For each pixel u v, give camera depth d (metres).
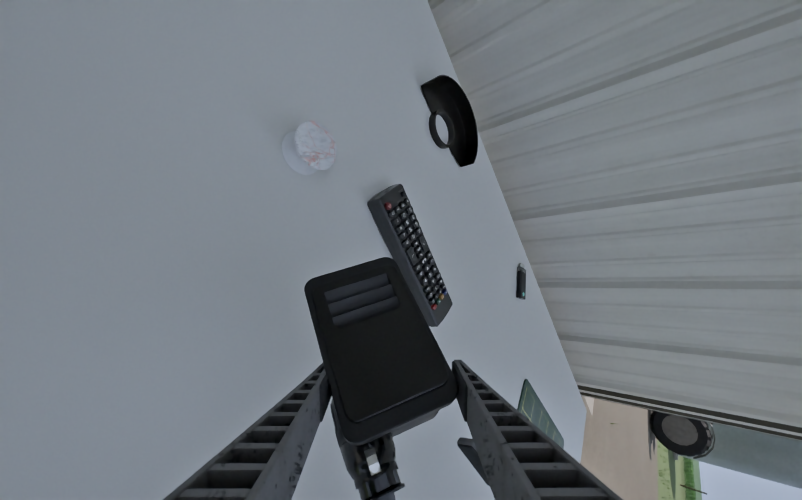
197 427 0.203
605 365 0.966
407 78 0.393
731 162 0.501
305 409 0.108
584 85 0.521
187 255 0.205
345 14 0.323
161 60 0.202
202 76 0.219
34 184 0.158
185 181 0.207
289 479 0.091
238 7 0.241
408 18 0.403
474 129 0.470
